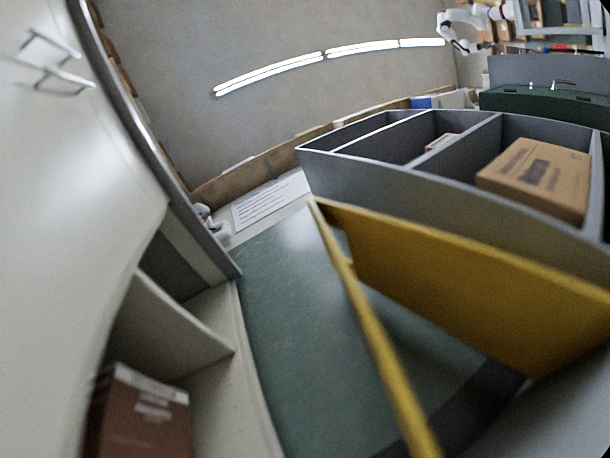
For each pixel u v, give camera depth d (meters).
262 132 2.299
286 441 0.332
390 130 0.800
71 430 0.065
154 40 1.334
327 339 0.527
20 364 0.053
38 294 0.100
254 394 0.414
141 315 0.352
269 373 0.496
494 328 0.233
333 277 0.703
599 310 0.073
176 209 0.627
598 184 0.136
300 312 0.636
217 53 1.678
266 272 0.861
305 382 0.446
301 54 2.000
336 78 2.294
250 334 0.630
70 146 0.207
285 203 1.336
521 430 0.106
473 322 0.272
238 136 2.213
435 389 0.314
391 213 0.579
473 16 0.755
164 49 1.431
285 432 0.351
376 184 0.573
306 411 0.382
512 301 0.186
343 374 0.431
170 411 0.274
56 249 0.142
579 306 0.097
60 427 0.053
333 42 2.036
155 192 0.503
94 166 0.265
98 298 0.178
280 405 0.412
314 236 0.937
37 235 0.119
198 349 0.458
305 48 1.976
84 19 0.225
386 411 0.323
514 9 0.447
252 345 0.592
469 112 0.667
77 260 0.169
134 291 0.325
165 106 1.733
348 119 1.774
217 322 0.634
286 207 1.291
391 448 0.255
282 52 1.918
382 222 0.338
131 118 0.446
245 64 1.850
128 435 0.164
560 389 0.095
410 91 2.774
